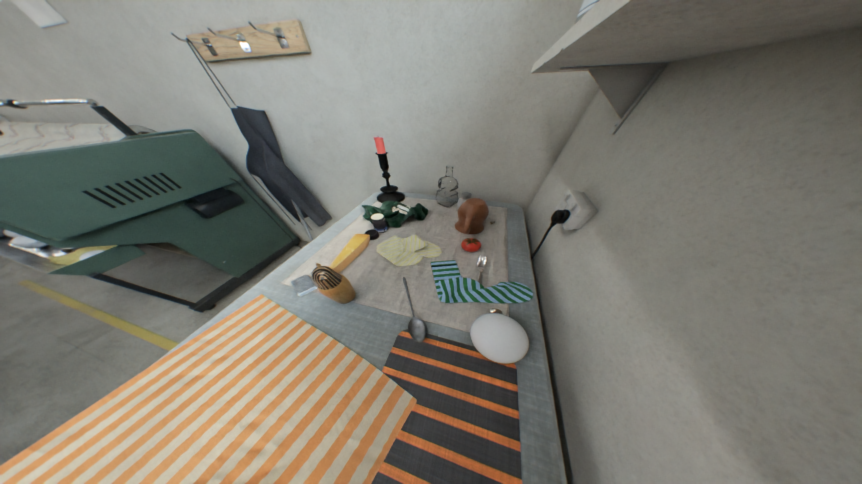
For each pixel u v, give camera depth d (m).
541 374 0.314
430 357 0.337
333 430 0.266
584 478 0.260
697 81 0.251
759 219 0.165
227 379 0.317
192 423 0.274
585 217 0.399
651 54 0.233
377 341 0.362
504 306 0.414
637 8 0.099
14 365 1.035
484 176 0.813
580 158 0.510
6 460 0.759
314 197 1.256
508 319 0.315
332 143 0.882
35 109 1.293
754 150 0.180
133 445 0.258
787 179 0.156
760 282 0.155
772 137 0.170
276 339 0.368
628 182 0.322
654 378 0.210
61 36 0.811
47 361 1.048
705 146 0.221
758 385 0.143
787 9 0.105
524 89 0.557
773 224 0.157
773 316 0.145
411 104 0.667
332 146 0.896
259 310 0.419
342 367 0.327
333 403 0.289
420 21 0.504
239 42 0.640
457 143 0.732
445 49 0.534
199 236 1.135
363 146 0.852
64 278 1.542
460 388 0.300
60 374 0.996
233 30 0.617
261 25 0.588
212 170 1.040
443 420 0.271
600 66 0.326
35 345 1.119
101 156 0.731
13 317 1.269
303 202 1.107
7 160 0.589
